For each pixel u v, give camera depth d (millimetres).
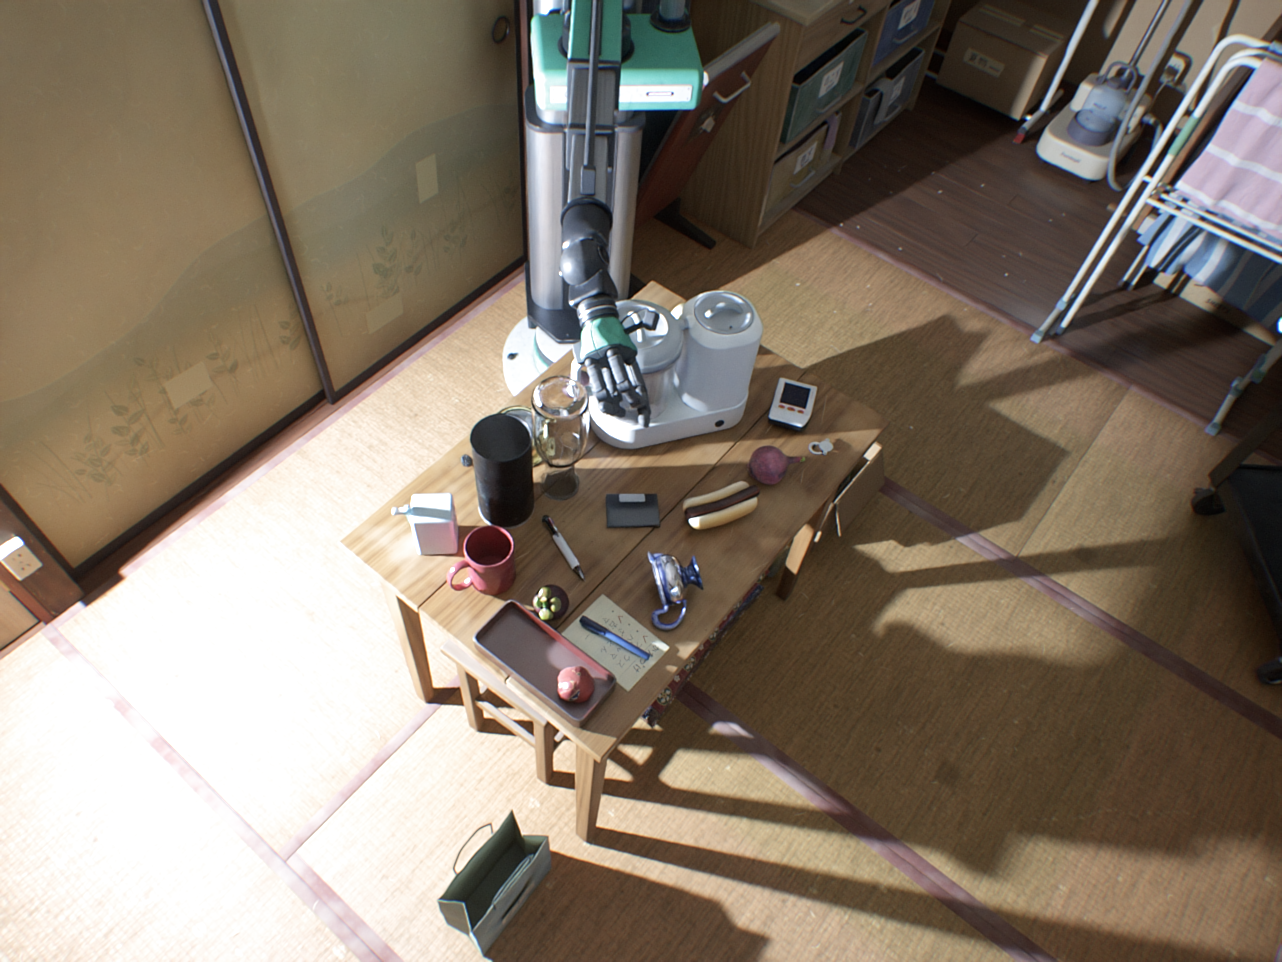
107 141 1749
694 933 1922
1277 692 2301
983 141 3563
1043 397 2825
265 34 1845
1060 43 3344
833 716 2209
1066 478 2652
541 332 2679
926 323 2984
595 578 1583
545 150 2273
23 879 1915
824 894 1978
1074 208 3356
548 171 2321
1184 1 3289
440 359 2790
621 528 1644
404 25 2107
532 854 1913
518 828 1867
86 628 2239
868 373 2847
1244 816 2119
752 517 1671
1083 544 2524
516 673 1445
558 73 1869
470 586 1563
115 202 1831
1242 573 2496
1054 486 2633
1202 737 2223
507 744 2130
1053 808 2108
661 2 1949
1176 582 2469
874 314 2996
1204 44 3331
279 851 1970
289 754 2090
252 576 2343
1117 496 2623
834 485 1721
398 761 2094
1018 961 1921
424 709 2165
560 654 1496
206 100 1863
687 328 1611
